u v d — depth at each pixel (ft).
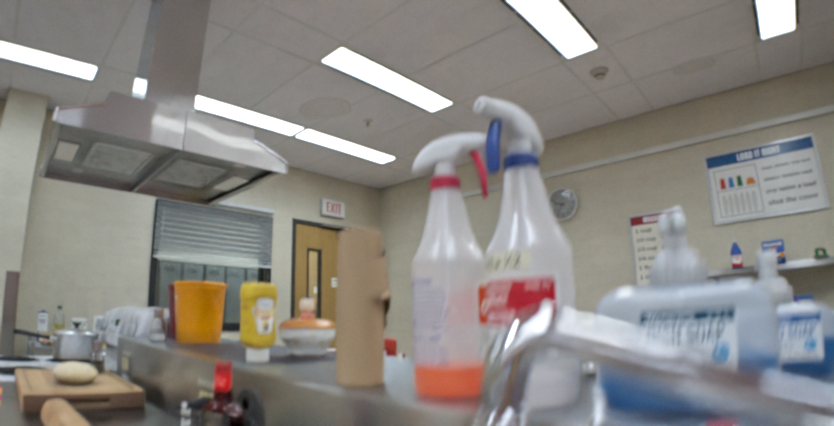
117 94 4.787
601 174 11.644
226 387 1.578
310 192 16.115
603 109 10.787
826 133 7.424
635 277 10.537
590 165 11.841
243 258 13.772
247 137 5.903
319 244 16.031
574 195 12.055
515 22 7.566
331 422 1.644
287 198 15.405
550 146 12.961
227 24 7.684
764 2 6.068
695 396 0.441
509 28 7.742
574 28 7.610
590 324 0.484
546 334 0.479
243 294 2.592
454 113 11.429
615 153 11.387
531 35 7.907
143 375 3.547
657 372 0.445
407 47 8.518
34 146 9.503
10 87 9.214
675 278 1.052
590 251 11.633
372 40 8.295
